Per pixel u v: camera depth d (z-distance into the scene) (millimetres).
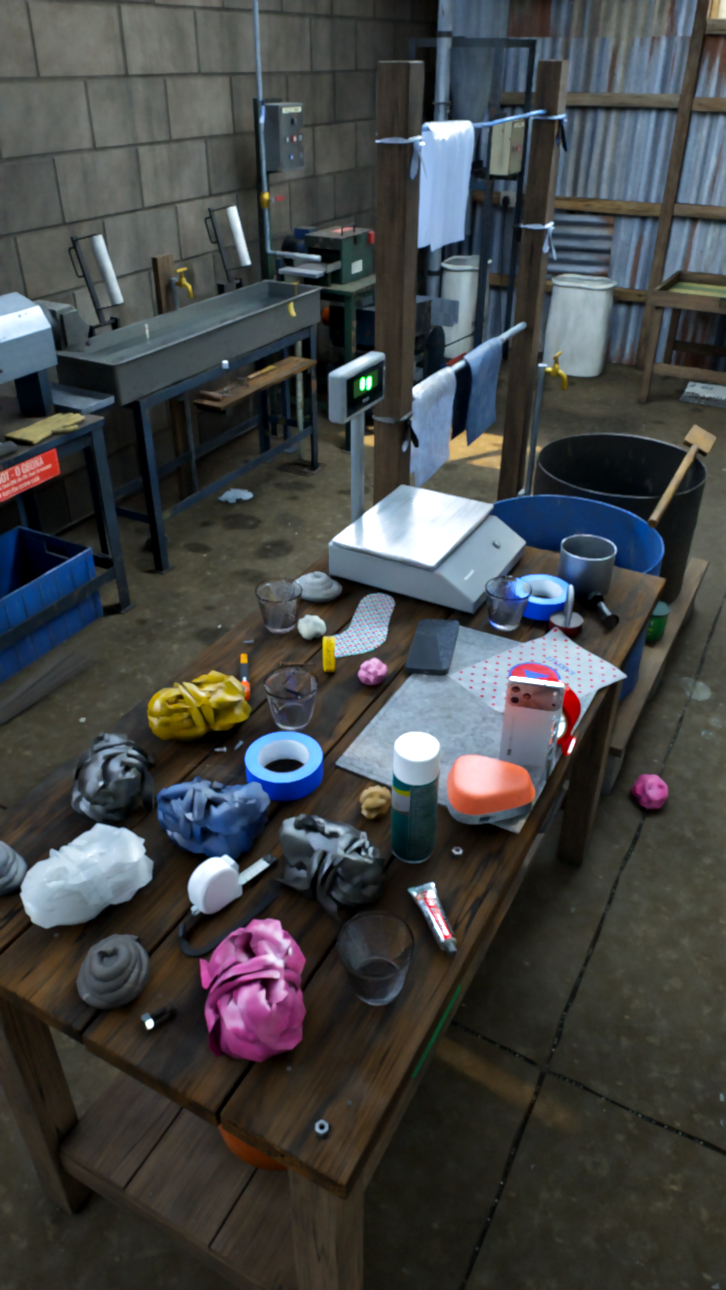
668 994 1971
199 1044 1005
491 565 1841
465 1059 1841
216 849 1210
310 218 4817
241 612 3300
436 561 1744
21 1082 1358
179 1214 1391
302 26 4326
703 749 2666
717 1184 1640
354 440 1851
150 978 1076
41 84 3146
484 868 1225
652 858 2304
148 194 3733
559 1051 1857
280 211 4566
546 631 1730
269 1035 956
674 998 1963
